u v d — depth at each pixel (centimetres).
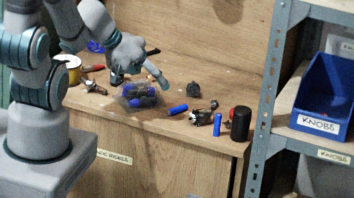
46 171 215.3
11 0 192.9
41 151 217.2
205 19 285.4
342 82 256.4
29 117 214.2
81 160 224.5
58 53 292.1
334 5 219.3
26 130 214.5
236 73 285.3
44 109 216.6
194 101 266.8
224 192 254.3
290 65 276.7
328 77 257.4
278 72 232.2
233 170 305.6
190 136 249.3
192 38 290.1
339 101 256.3
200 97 269.3
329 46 255.0
